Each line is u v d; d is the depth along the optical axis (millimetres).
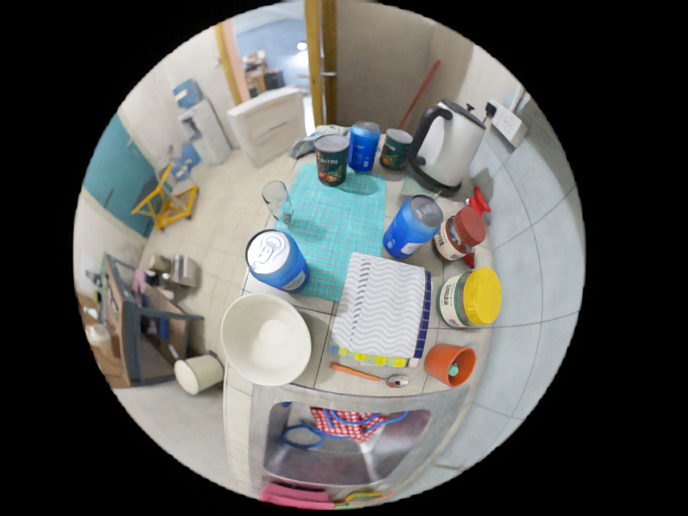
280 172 1560
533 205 128
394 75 669
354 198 333
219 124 1294
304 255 292
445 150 243
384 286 255
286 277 172
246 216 1377
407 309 240
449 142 222
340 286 272
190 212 1446
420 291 247
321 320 255
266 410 188
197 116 899
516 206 190
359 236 303
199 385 567
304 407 323
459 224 206
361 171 350
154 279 774
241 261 1229
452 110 161
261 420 176
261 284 276
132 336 312
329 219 316
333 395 204
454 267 280
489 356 194
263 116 1096
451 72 237
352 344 226
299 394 205
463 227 197
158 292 894
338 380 218
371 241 299
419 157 293
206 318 1057
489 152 256
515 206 194
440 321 245
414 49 316
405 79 671
